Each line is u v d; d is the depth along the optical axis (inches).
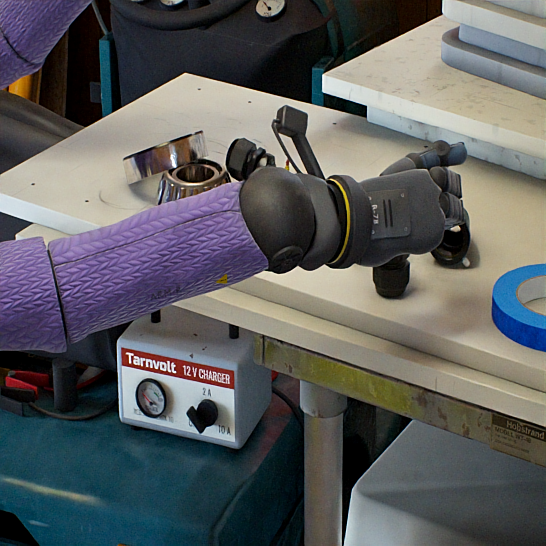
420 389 56.87
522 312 55.52
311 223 51.09
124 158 66.01
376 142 71.42
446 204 53.95
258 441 83.56
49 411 85.50
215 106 75.58
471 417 55.90
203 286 50.53
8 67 67.59
